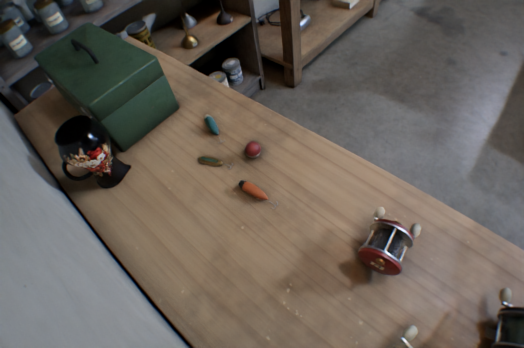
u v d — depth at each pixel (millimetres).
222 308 467
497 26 2075
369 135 1627
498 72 1790
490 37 2004
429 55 1951
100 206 608
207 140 674
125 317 327
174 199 595
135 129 675
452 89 1749
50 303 207
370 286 458
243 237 531
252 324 449
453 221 497
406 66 1911
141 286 503
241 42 1744
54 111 816
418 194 535
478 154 1470
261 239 525
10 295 168
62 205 529
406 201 531
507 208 1287
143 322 367
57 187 629
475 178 1397
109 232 570
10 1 1019
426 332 409
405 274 460
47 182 573
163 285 499
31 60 898
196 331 452
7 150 470
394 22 2216
